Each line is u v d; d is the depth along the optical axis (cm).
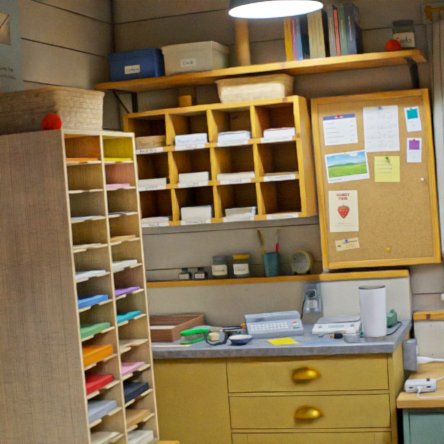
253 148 374.3
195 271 385.1
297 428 322.7
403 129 349.9
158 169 386.3
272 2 326.4
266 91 350.2
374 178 354.1
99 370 296.3
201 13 378.1
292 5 325.3
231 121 376.3
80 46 359.3
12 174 272.7
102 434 292.3
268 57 371.3
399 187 351.6
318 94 366.5
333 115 357.2
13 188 272.8
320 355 318.3
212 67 352.6
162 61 366.0
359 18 360.0
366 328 313.4
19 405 276.5
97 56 373.5
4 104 283.0
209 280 374.5
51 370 272.7
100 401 294.3
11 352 276.2
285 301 366.7
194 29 379.3
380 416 313.5
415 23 354.0
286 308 366.8
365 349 311.2
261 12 326.6
